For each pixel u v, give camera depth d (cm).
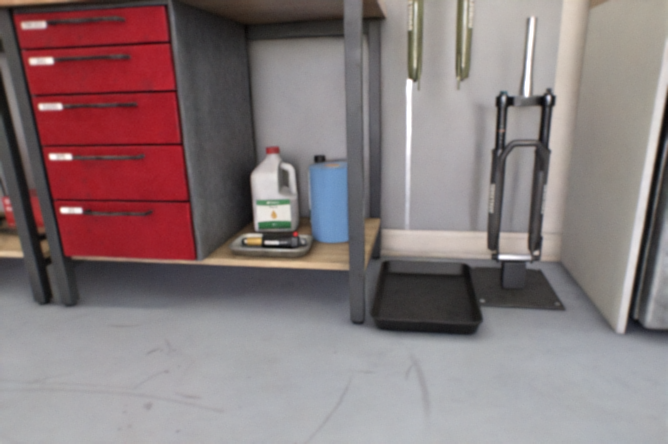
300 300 150.6
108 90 125.3
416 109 171.7
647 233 118.9
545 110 139.4
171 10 117.8
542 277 161.0
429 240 184.4
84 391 106.8
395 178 180.6
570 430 90.7
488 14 158.4
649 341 121.0
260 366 115.0
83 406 101.6
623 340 121.8
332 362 115.9
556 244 176.5
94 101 126.9
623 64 125.0
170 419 96.9
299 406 100.0
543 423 92.8
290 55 173.4
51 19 122.1
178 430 93.7
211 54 140.3
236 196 163.0
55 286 166.6
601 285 136.4
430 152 175.5
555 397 100.4
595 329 127.6
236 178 162.6
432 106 170.4
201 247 137.6
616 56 129.6
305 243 144.0
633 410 95.8
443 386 105.4
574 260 160.8
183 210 132.2
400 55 167.0
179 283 166.4
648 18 111.9
